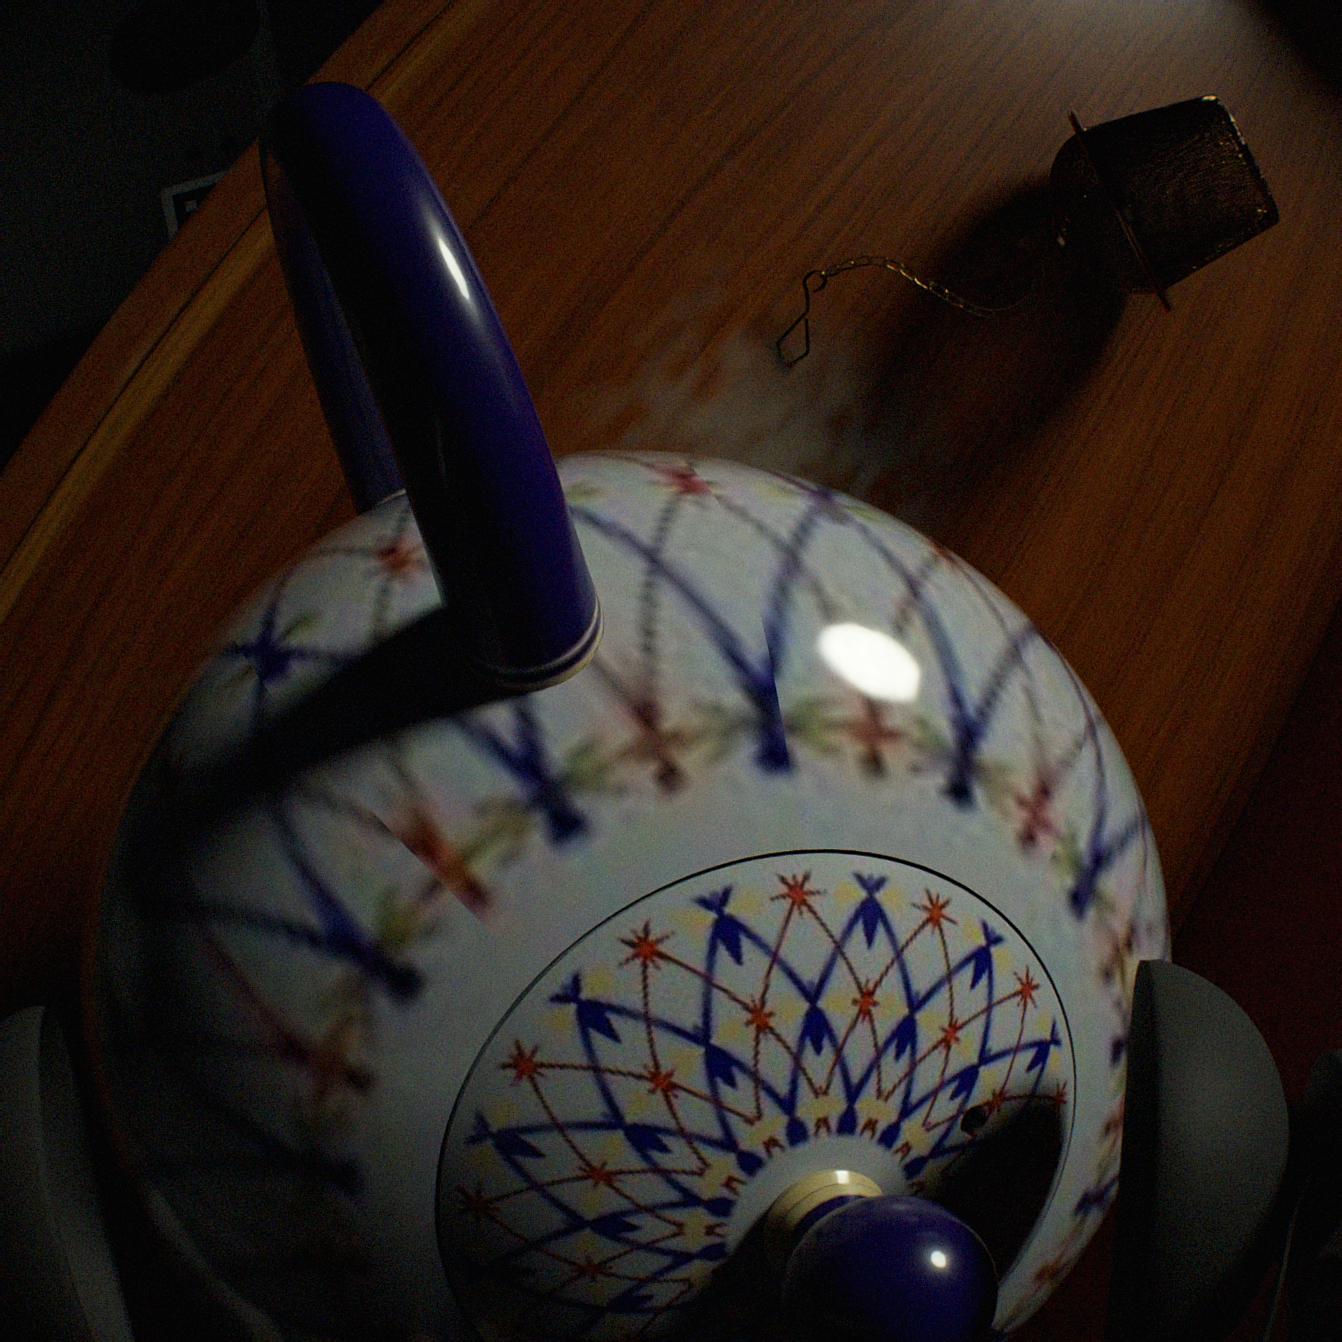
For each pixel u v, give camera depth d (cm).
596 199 22.1
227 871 9.2
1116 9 25.5
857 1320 6.7
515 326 21.8
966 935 9.5
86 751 19.9
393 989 8.7
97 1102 10.3
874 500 24.0
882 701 10.0
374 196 8.1
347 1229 8.6
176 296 19.9
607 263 22.2
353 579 10.7
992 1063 9.3
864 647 10.2
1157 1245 6.3
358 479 15.9
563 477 11.6
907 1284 6.8
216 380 20.2
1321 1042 20.9
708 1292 8.5
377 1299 8.7
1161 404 26.1
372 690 9.6
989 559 24.8
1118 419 25.7
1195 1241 6.3
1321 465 27.8
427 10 20.9
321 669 9.9
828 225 23.4
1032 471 25.1
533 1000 8.6
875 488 24.0
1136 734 26.2
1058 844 10.4
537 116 21.6
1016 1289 10.3
